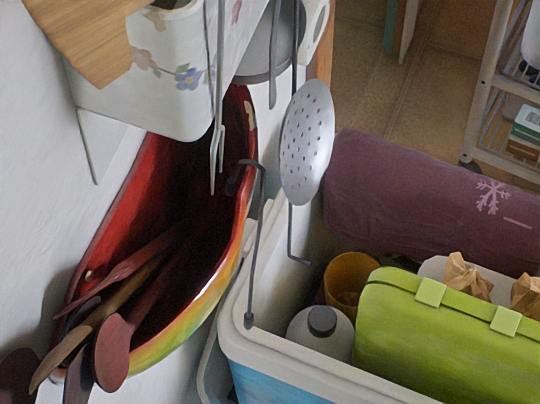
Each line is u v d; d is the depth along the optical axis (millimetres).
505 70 2508
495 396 1284
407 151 1410
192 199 1130
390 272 1240
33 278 831
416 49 2664
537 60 2185
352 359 1376
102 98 781
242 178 1050
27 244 801
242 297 1332
